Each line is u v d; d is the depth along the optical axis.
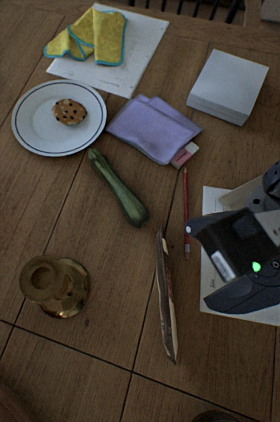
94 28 0.679
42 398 0.388
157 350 0.408
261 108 0.592
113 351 0.409
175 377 0.393
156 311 0.430
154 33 0.703
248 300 0.279
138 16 0.734
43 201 0.515
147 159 0.547
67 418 0.377
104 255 0.469
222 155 0.546
